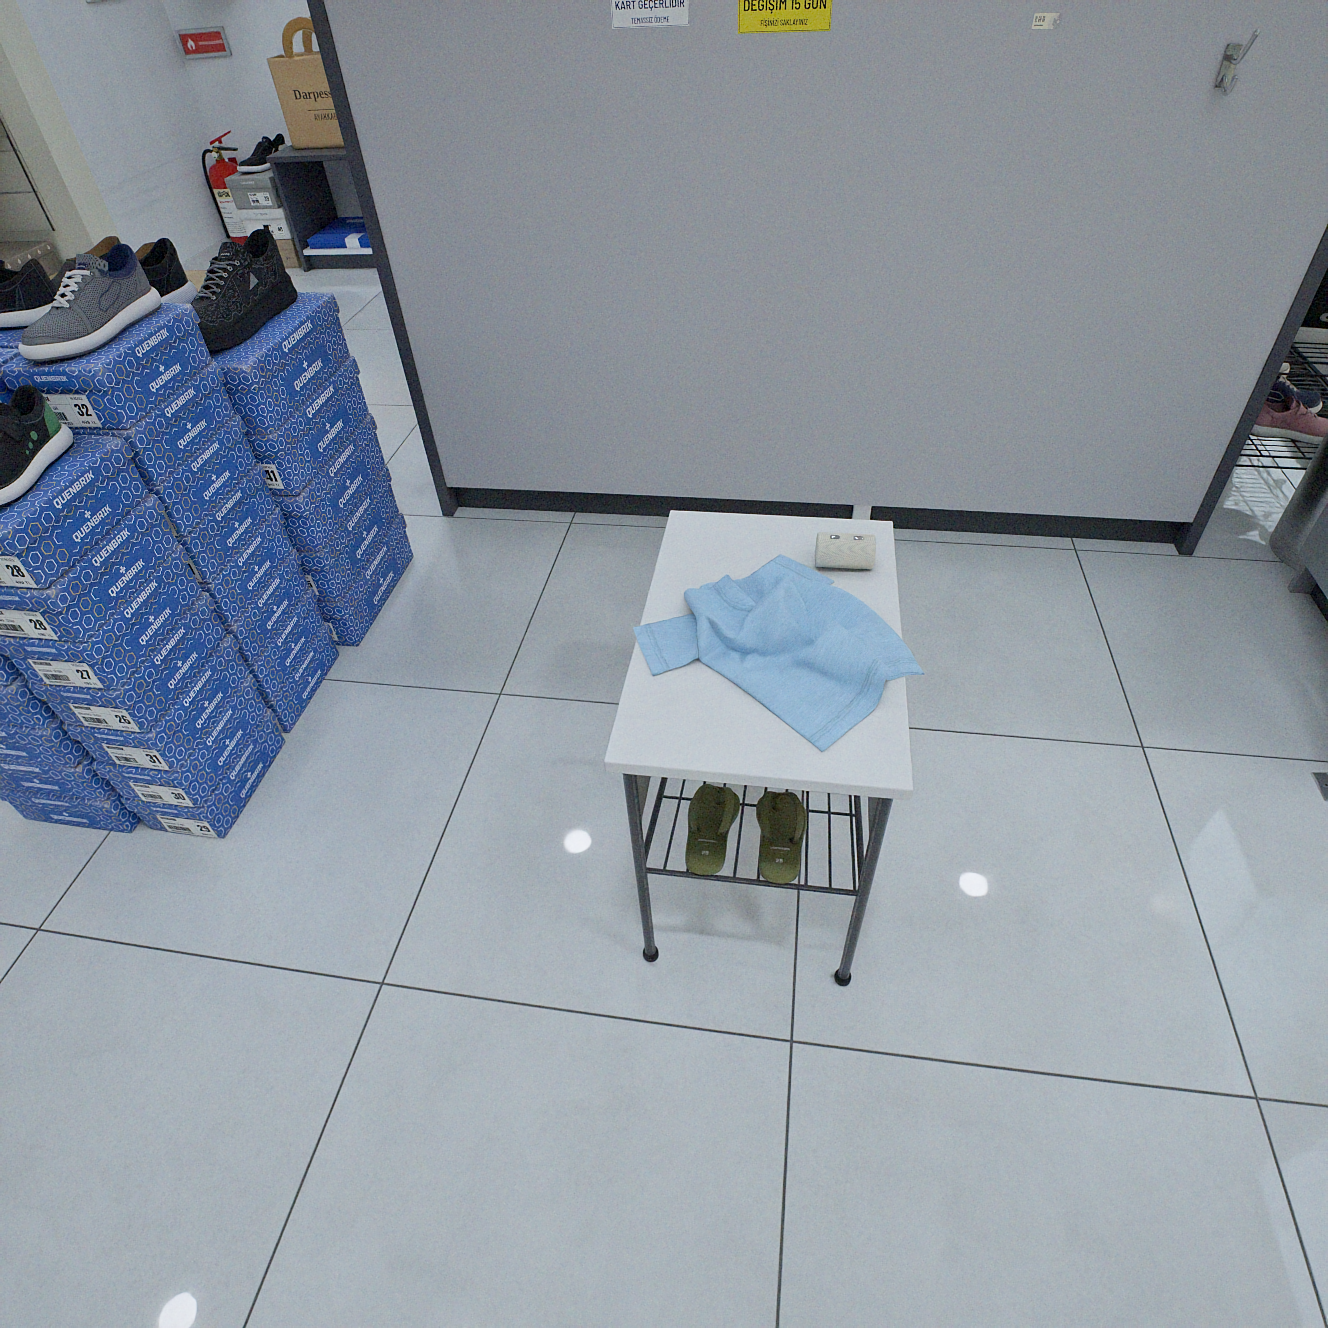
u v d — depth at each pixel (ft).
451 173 5.036
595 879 4.308
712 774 2.803
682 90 4.547
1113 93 4.238
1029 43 4.152
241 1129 3.483
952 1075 3.516
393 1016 3.822
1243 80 4.102
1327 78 4.033
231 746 4.593
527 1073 3.610
